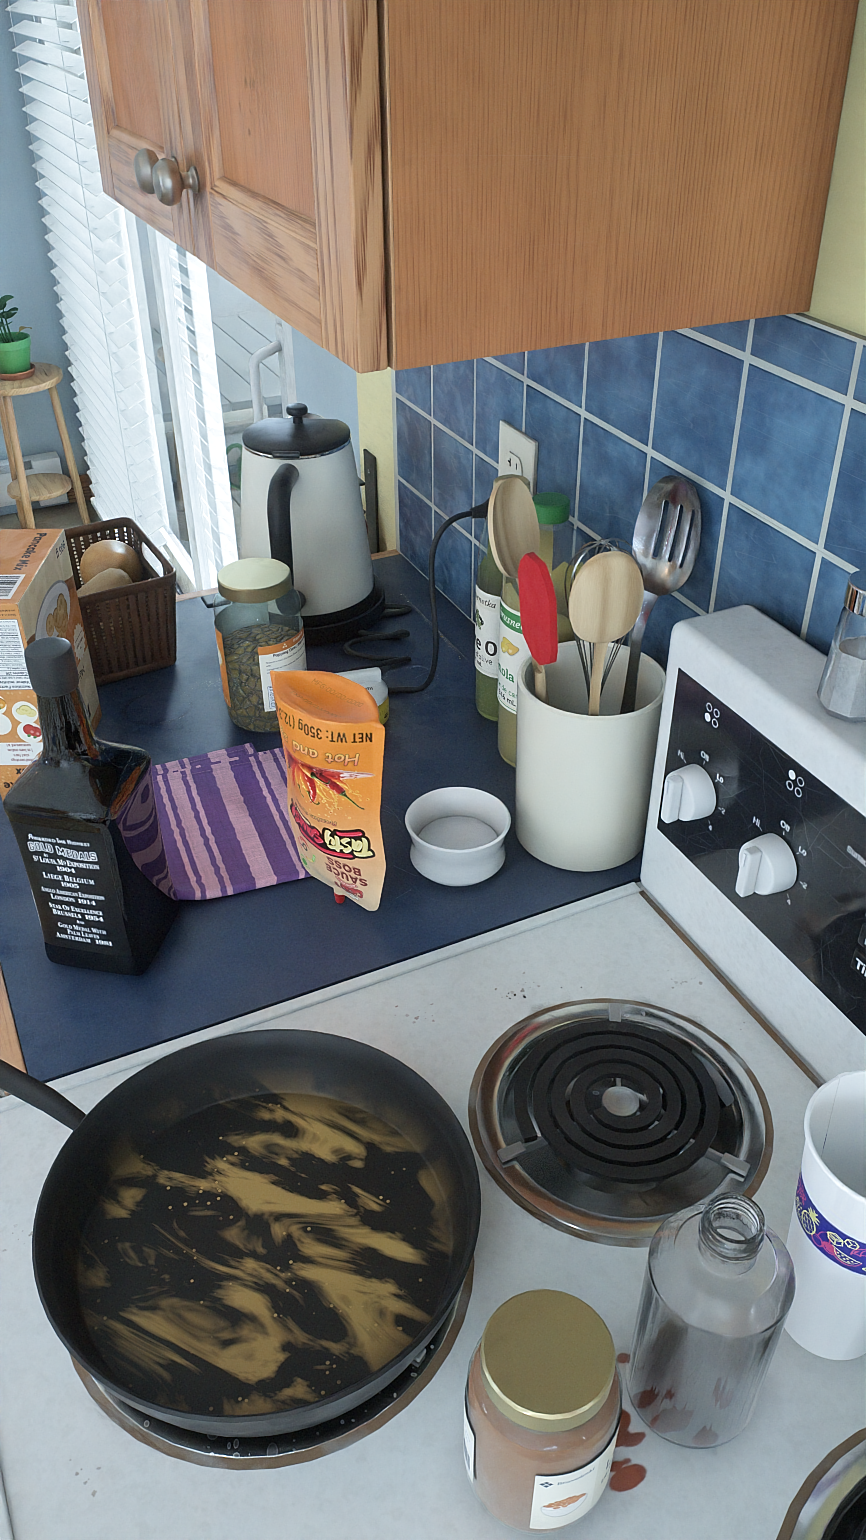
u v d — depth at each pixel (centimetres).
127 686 125.4
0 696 101.6
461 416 124.5
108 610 125.8
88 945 89.2
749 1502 59.6
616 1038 83.7
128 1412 63.5
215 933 94.6
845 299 72.5
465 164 60.6
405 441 140.0
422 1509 59.6
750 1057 83.8
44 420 377.2
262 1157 75.2
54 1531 58.6
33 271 351.7
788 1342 66.7
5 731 103.8
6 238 343.6
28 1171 76.4
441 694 123.7
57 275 304.9
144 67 91.3
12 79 322.1
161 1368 63.9
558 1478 53.5
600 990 89.3
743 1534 58.4
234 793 109.1
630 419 96.1
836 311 73.4
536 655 91.9
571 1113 83.9
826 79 66.9
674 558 93.6
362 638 131.4
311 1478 60.9
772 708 75.8
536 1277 70.2
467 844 100.2
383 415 146.1
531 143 61.5
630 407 95.7
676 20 61.2
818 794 73.6
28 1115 80.0
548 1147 81.3
